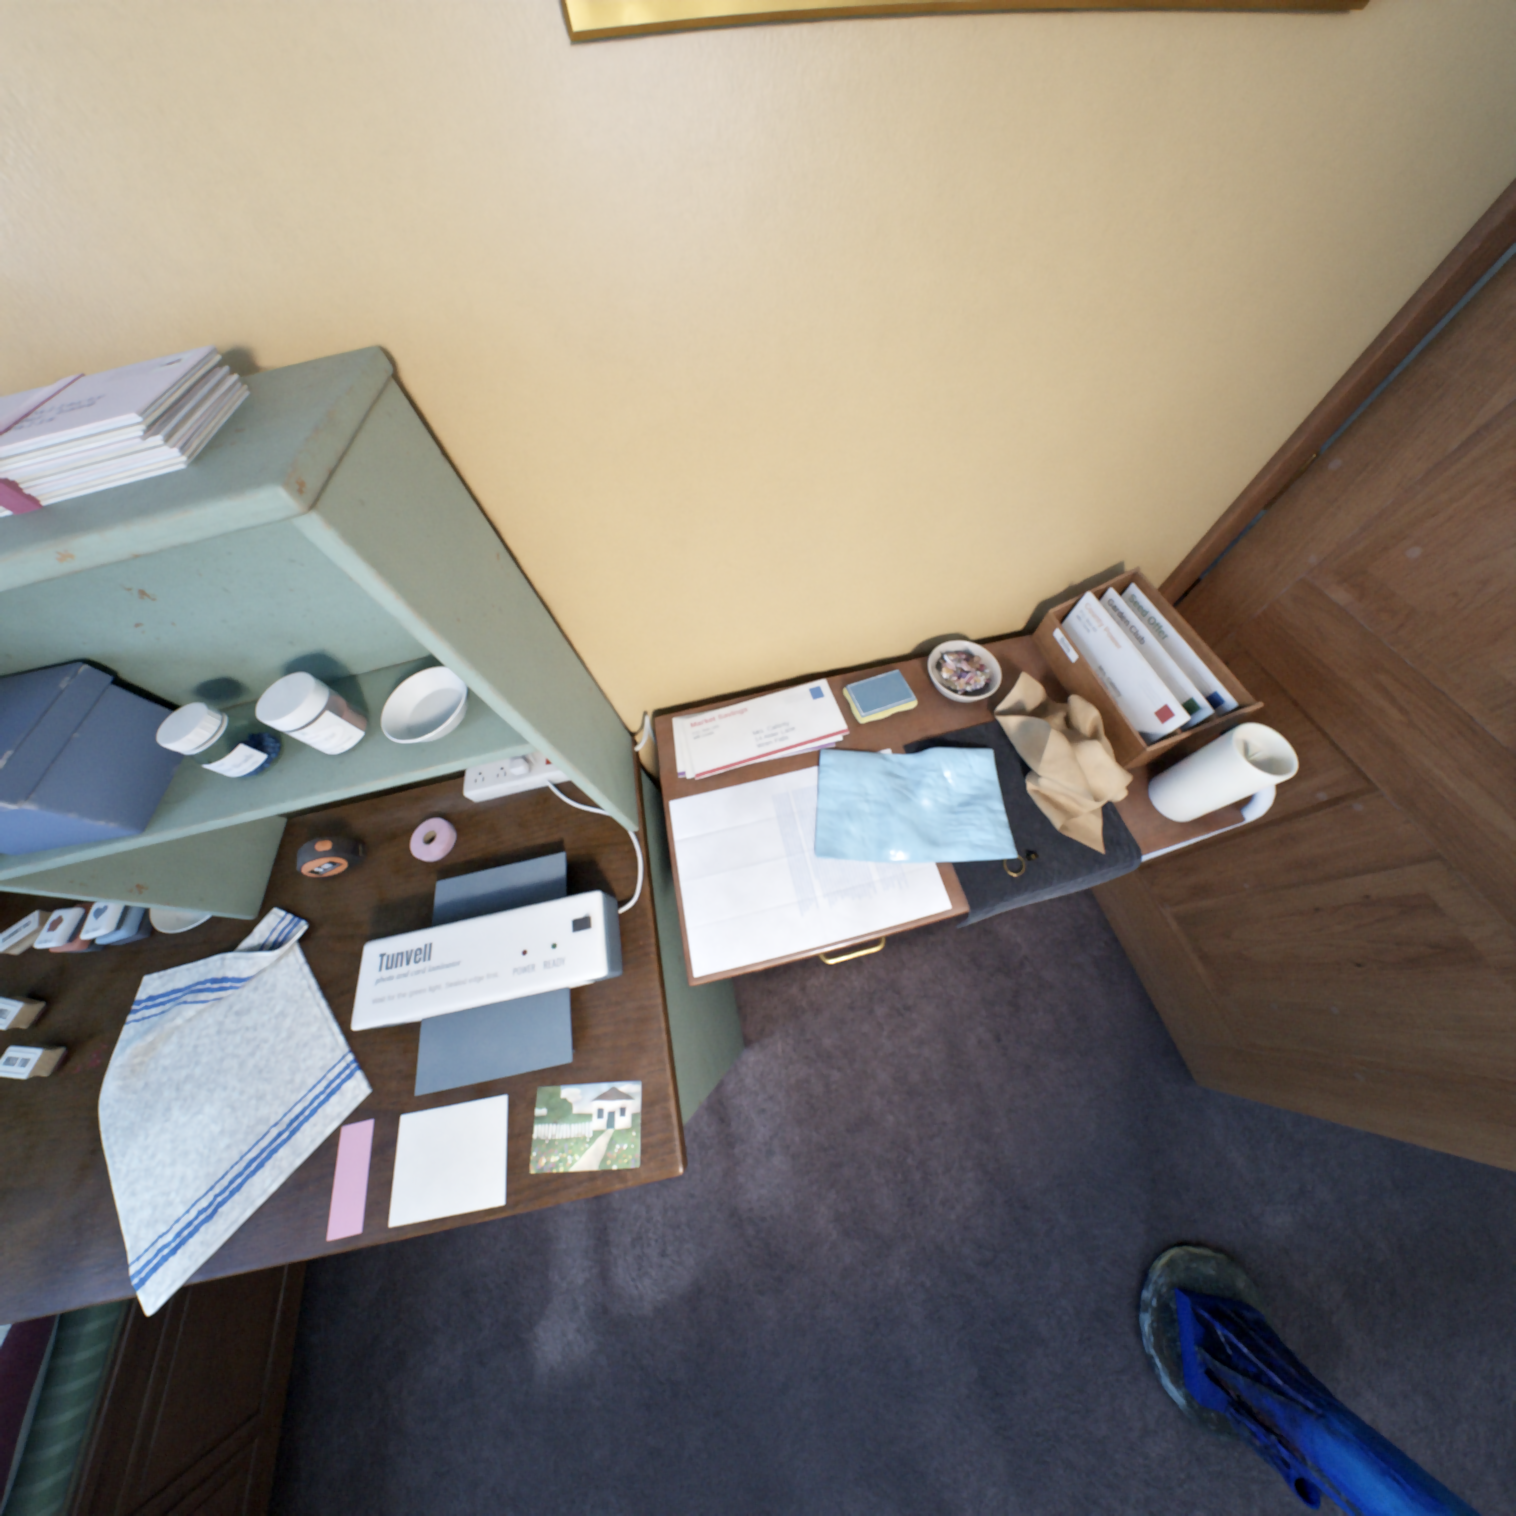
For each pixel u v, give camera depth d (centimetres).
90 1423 56.3
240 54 18.0
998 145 26.7
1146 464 52.6
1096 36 23.3
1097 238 32.1
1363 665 57.2
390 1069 51.5
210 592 35.6
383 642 45.0
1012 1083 107.0
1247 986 85.1
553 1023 51.1
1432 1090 58.9
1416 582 50.3
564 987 53.1
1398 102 27.8
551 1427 80.8
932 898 55.3
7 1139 48.3
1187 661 59.2
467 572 33.1
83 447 17.8
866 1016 116.5
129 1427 59.5
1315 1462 57.0
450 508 32.2
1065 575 68.4
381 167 22.0
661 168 24.7
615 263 27.9
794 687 71.9
